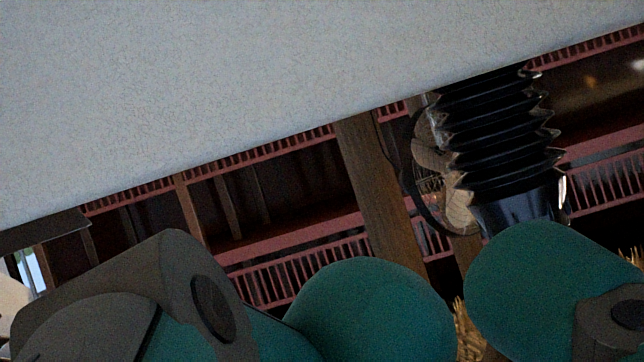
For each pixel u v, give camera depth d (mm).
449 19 238
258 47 246
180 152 251
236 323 147
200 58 248
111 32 251
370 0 240
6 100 257
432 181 4545
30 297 7740
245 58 246
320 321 172
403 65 240
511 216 471
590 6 232
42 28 254
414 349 170
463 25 237
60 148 256
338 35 242
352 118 4902
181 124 250
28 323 140
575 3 233
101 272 140
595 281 199
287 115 246
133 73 251
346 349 169
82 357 119
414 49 240
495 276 209
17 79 256
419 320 171
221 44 247
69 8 253
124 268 138
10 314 6805
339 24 242
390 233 4918
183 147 251
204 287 142
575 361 195
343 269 177
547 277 203
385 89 242
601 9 232
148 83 251
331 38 243
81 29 252
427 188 4550
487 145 471
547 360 200
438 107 474
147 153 252
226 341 141
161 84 250
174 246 141
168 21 249
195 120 250
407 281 176
